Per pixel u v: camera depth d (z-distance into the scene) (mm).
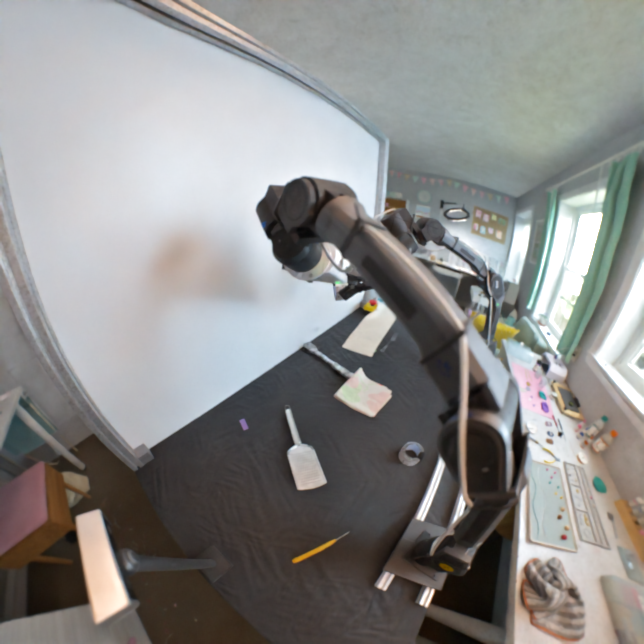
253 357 659
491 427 96
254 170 417
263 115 343
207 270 433
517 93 355
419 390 684
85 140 101
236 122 306
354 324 1069
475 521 113
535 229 1500
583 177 487
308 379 719
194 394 496
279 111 366
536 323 1336
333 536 280
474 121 848
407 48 381
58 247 138
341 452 482
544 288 1310
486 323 600
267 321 661
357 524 306
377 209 1007
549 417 503
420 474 408
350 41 405
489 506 99
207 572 158
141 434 359
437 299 131
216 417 536
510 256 2655
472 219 2914
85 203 154
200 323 462
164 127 198
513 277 2745
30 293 101
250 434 507
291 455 455
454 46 274
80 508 369
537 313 1438
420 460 422
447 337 132
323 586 174
